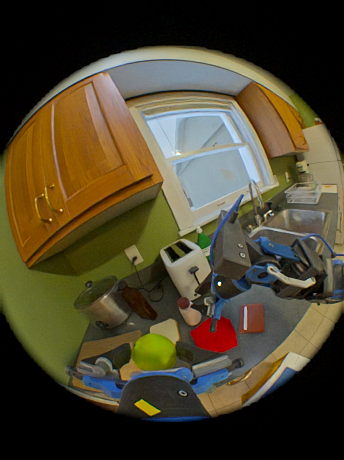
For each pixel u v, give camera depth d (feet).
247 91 1.211
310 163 2.002
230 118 2.259
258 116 1.662
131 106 1.437
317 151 1.339
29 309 0.522
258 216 2.100
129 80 0.811
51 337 0.590
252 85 0.905
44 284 1.010
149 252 2.167
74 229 0.929
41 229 0.754
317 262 0.252
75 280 1.783
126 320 1.379
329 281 0.184
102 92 0.556
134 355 0.316
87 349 0.830
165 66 0.638
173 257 1.903
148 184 0.998
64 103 0.429
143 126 1.624
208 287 0.867
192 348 0.331
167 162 2.111
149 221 2.061
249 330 0.653
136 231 2.045
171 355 0.340
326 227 0.803
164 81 1.069
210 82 1.166
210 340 0.725
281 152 1.820
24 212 0.640
